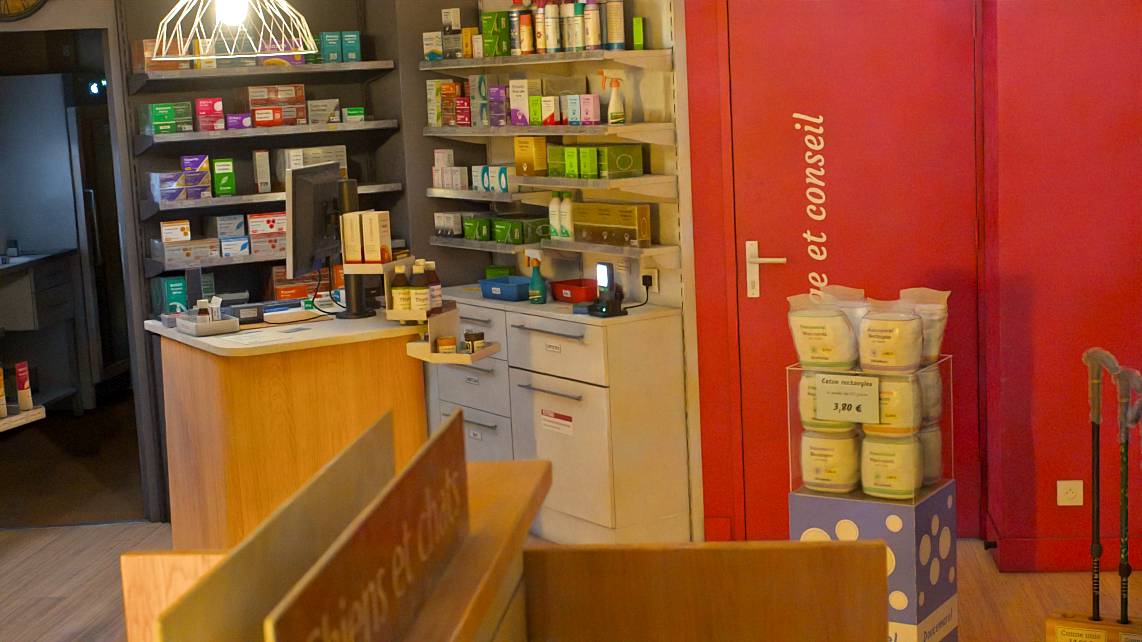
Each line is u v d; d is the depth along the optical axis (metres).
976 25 5.749
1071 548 5.603
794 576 1.530
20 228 9.111
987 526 5.938
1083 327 5.497
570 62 6.384
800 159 5.897
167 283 6.431
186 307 6.474
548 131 6.018
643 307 6.082
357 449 1.179
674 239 5.998
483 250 7.014
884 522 4.552
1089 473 5.569
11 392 8.761
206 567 1.596
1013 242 5.481
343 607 0.919
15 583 6.091
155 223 6.688
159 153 6.665
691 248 5.983
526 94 6.149
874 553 1.518
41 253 8.788
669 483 6.054
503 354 6.384
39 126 9.009
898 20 5.785
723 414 6.069
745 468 6.093
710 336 6.031
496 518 1.345
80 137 9.030
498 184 6.386
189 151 6.721
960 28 5.765
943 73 5.795
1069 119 5.400
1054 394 5.542
